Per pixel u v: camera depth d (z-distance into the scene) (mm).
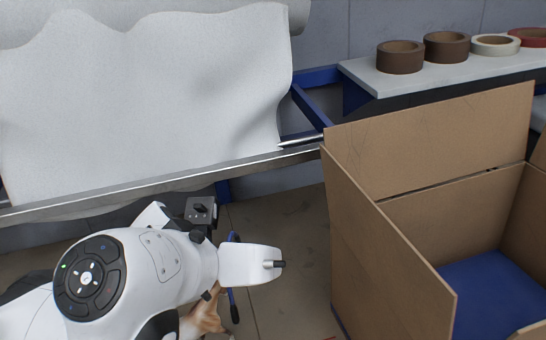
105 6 548
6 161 646
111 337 322
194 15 586
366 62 937
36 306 368
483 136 669
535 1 1077
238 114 678
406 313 439
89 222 1113
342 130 592
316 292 821
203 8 583
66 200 649
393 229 397
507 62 849
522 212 747
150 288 334
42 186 666
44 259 991
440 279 335
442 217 726
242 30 615
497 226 794
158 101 640
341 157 608
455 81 816
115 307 306
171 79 621
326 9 953
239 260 490
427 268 351
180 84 626
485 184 713
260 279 484
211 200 525
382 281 484
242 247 492
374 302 544
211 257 453
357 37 1010
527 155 1111
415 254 365
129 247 327
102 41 573
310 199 1089
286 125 1098
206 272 435
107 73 598
